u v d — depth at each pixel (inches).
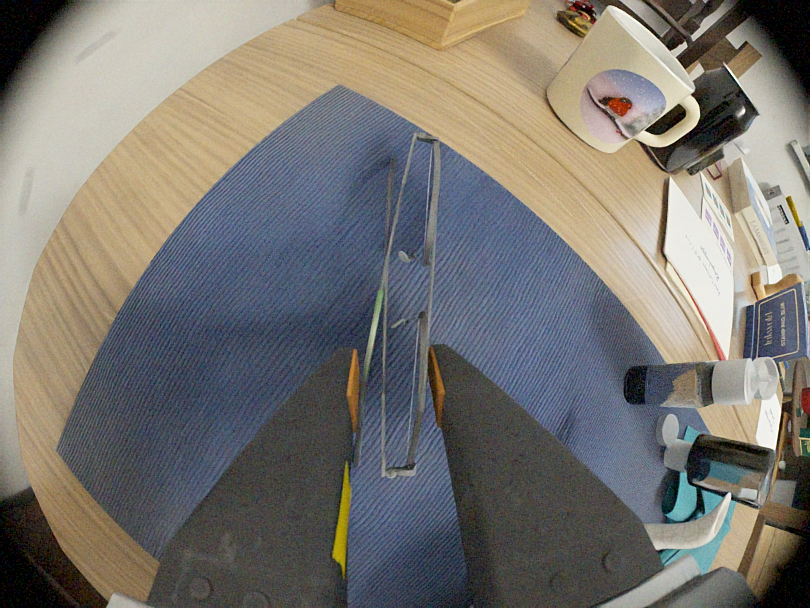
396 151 5.62
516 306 5.53
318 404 2.94
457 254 5.47
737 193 10.22
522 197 6.15
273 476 2.08
